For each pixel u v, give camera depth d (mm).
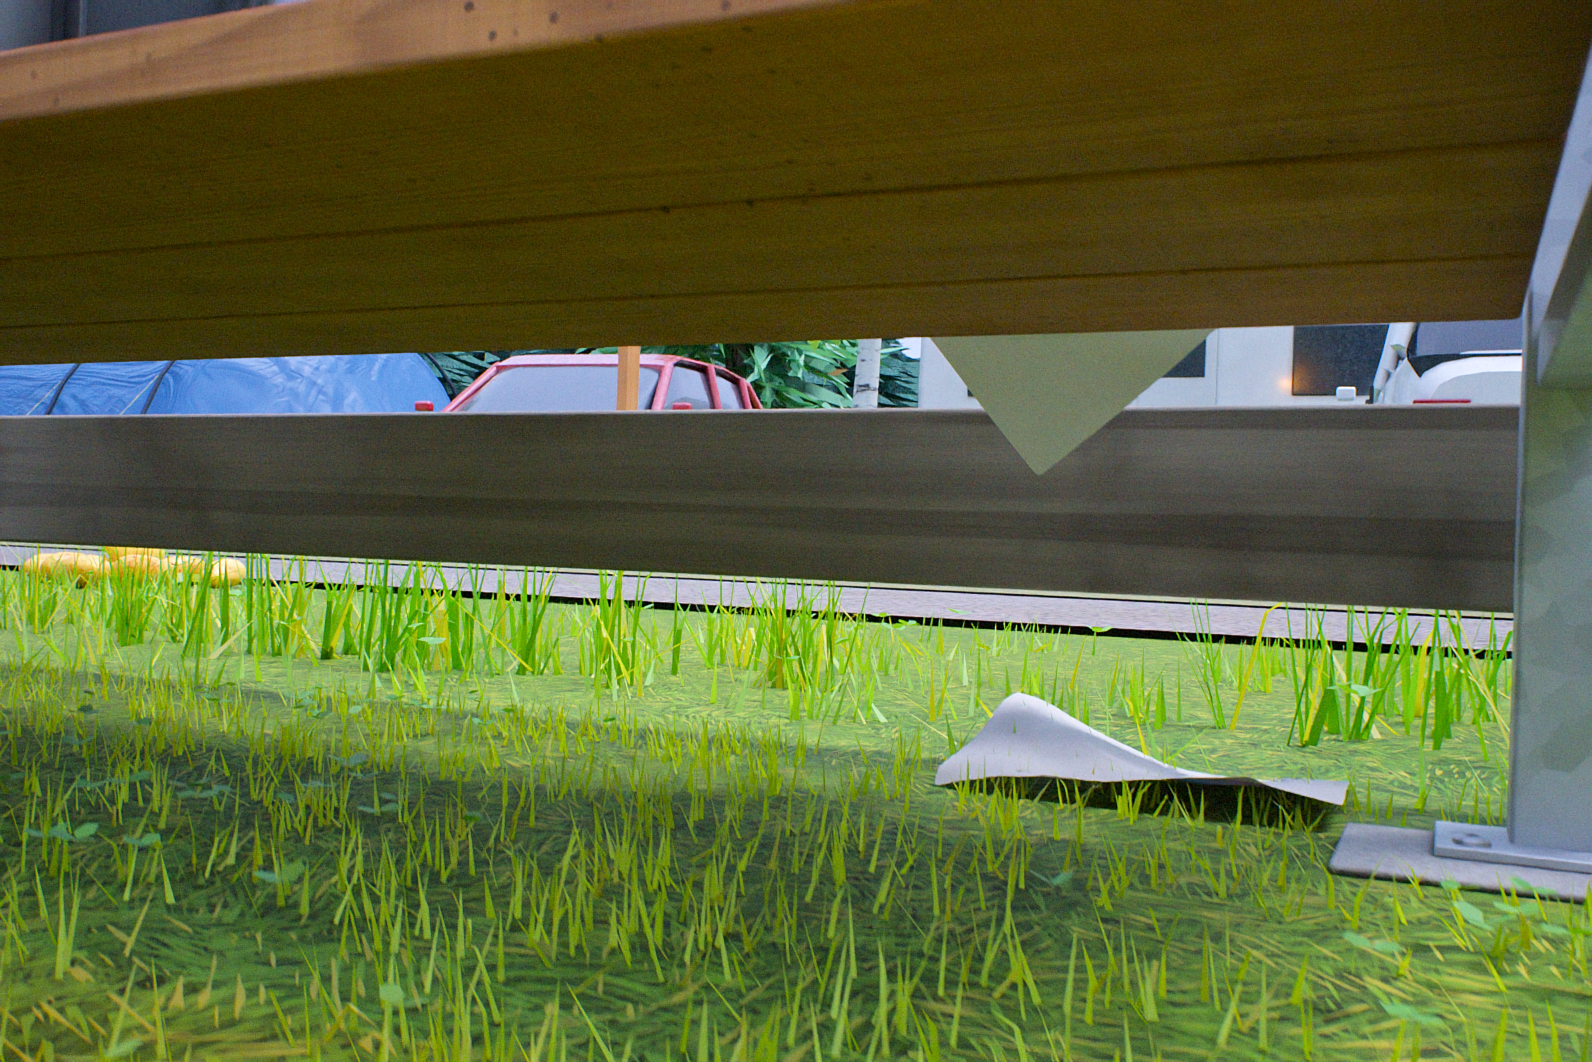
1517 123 346
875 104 350
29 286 673
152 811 631
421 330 774
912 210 458
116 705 986
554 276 598
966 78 328
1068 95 337
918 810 698
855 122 365
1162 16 286
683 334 753
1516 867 595
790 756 860
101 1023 363
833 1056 358
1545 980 446
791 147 390
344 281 628
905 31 299
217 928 452
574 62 327
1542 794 617
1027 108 348
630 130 380
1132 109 346
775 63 322
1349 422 784
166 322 778
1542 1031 397
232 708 992
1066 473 850
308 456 1104
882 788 758
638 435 978
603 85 343
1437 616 926
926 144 383
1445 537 762
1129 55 309
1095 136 370
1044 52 309
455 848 548
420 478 1057
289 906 481
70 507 1216
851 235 498
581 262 565
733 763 825
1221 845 634
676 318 700
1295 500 795
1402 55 303
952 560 880
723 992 406
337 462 1091
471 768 736
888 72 326
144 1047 348
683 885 529
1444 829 649
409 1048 353
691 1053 357
